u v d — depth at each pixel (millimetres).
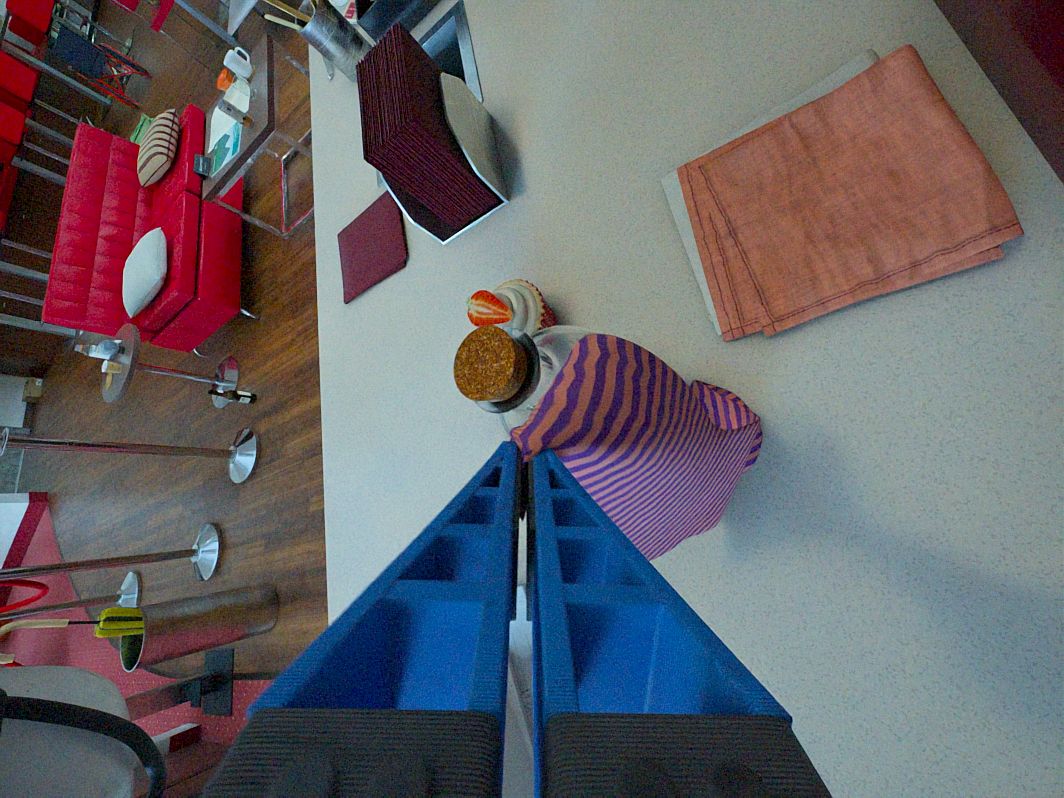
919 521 227
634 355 142
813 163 272
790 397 268
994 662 205
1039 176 224
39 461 4932
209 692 2125
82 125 2668
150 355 3532
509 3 474
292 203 2627
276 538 2121
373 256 523
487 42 483
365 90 372
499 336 181
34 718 146
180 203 2452
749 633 259
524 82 441
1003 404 218
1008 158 232
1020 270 222
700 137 329
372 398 488
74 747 157
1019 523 208
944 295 237
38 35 5182
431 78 379
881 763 220
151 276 2237
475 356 186
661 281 326
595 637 50
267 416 2363
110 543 3310
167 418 3117
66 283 2347
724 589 270
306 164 2613
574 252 373
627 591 51
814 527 251
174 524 2762
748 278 281
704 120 329
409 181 380
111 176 2685
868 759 222
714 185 302
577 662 51
